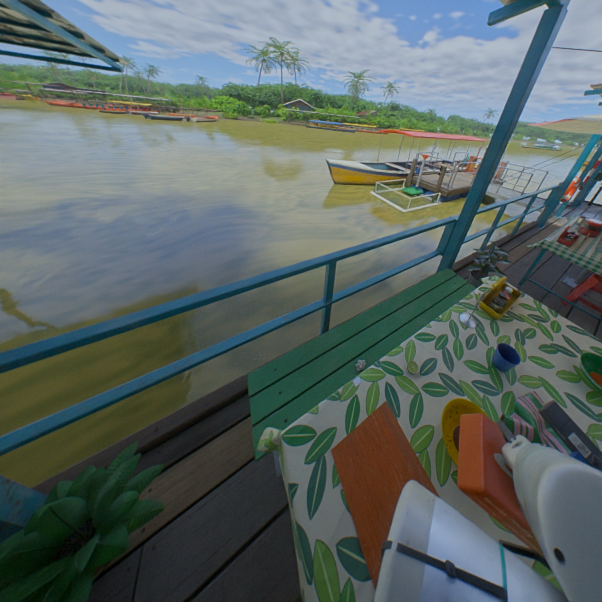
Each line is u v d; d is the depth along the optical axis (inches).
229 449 34.06
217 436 35.60
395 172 231.72
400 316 46.11
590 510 6.70
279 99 1706.42
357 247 42.67
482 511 18.26
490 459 14.57
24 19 65.86
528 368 30.01
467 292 55.06
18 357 19.84
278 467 32.72
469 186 210.14
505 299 39.04
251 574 25.08
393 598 6.35
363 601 14.35
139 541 26.26
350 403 24.31
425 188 223.33
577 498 6.92
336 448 20.82
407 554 6.92
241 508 29.12
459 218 60.09
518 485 9.63
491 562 6.87
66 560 21.81
